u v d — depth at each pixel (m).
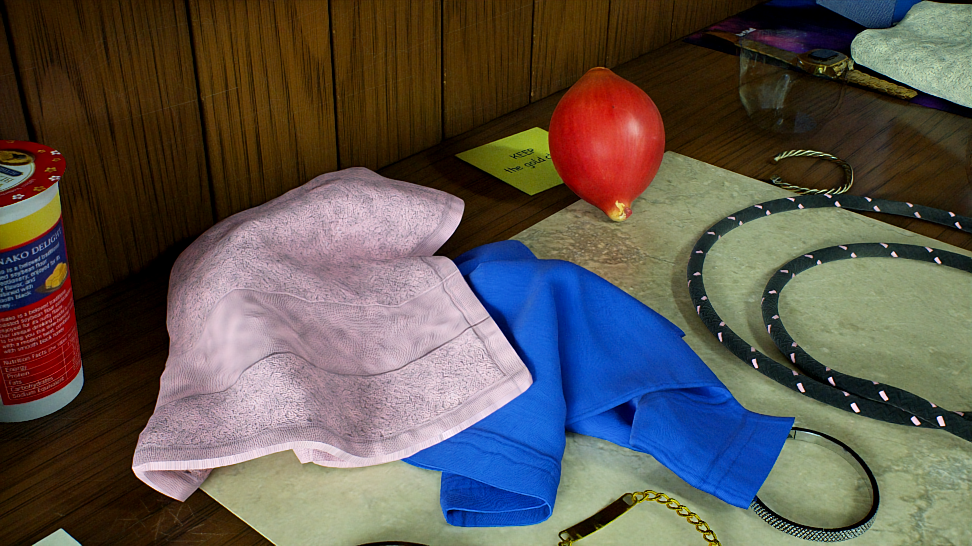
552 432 0.461
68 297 0.483
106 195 0.564
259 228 0.526
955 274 0.611
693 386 0.489
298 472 0.460
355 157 0.694
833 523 0.440
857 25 0.992
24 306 0.460
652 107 0.649
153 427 0.436
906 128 0.792
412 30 0.693
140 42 0.548
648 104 0.647
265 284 0.500
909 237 0.647
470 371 0.485
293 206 0.548
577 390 0.489
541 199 0.685
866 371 0.530
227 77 0.596
